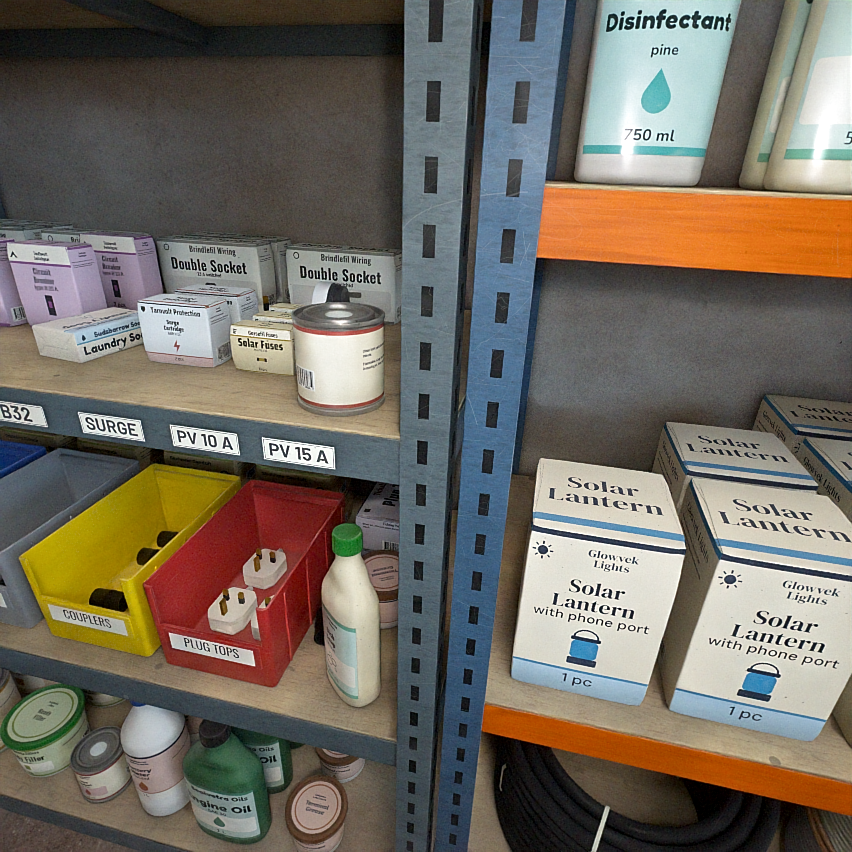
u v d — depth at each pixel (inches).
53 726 33.34
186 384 19.30
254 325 20.08
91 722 37.34
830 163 11.83
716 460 22.29
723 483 20.62
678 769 19.21
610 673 19.57
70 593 27.26
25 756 32.75
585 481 20.38
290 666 25.32
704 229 11.98
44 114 32.58
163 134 31.52
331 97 28.74
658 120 14.53
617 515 18.38
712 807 30.86
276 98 29.37
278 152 30.55
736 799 27.31
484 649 18.70
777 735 19.18
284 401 18.20
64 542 26.58
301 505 30.94
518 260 13.04
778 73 13.56
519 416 33.71
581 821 26.22
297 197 31.38
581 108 26.51
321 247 27.08
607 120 14.87
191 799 30.21
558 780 28.07
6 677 34.93
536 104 11.61
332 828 29.52
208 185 32.24
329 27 27.02
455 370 15.08
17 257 23.39
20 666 26.09
